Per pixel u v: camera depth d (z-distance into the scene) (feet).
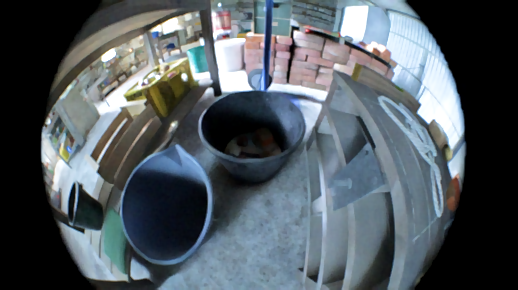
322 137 1.388
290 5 1.738
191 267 1.091
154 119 1.694
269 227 1.476
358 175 0.599
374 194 0.606
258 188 1.800
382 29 1.389
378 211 0.531
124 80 7.263
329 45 2.325
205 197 1.676
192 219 1.490
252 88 3.249
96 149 1.089
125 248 0.697
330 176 1.099
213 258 1.209
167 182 1.330
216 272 1.091
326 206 0.936
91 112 2.883
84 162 1.875
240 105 1.833
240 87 3.497
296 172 1.938
